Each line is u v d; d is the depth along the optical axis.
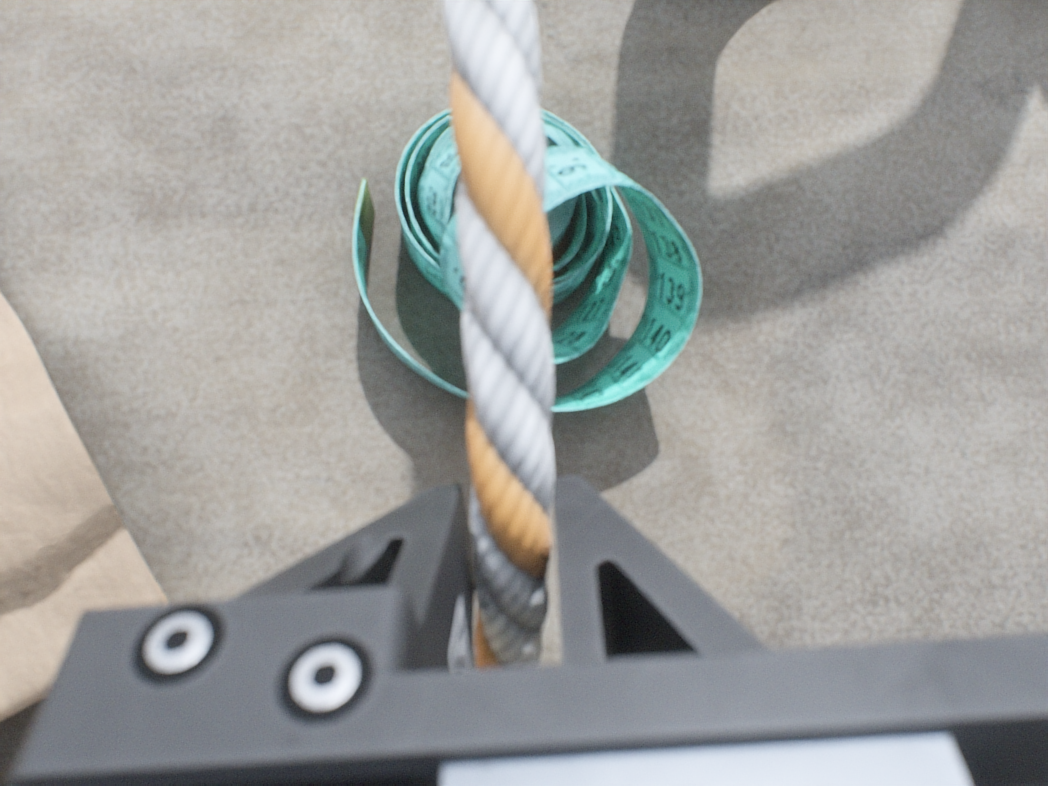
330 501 0.197
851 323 0.211
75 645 0.079
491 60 0.100
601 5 0.217
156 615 0.080
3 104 0.204
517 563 0.117
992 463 0.209
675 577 0.109
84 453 0.164
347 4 0.213
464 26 0.101
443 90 0.212
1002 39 0.224
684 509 0.202
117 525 0.166
